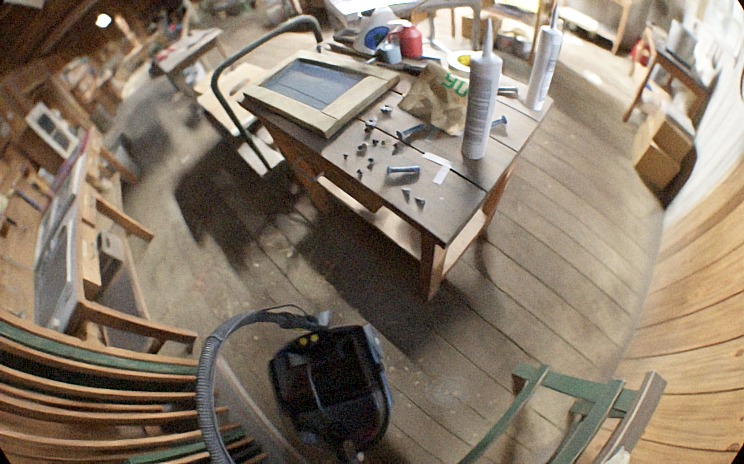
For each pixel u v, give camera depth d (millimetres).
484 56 327
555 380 711
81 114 2766
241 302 1376
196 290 1461
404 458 898
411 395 1038
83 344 527
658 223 1079
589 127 1502
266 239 1528
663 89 1323
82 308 577
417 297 1239
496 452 827
